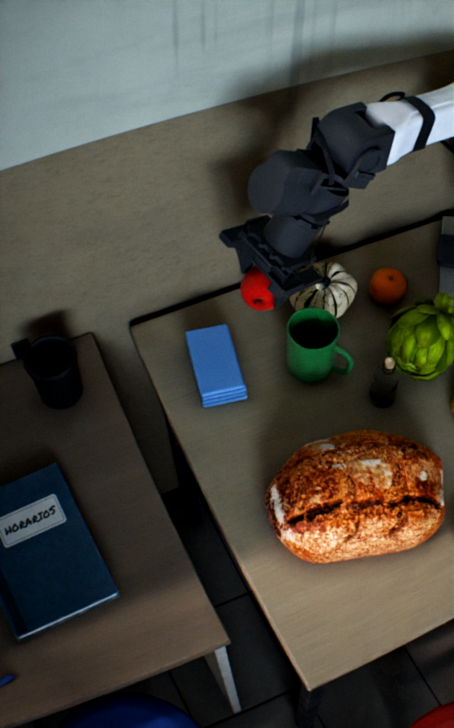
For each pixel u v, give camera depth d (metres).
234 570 1.765
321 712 1.576
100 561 1.001
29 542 0.997
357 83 1.172
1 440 1.107
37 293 1.131
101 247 1.139
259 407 1.214
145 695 1.165
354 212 1.399
